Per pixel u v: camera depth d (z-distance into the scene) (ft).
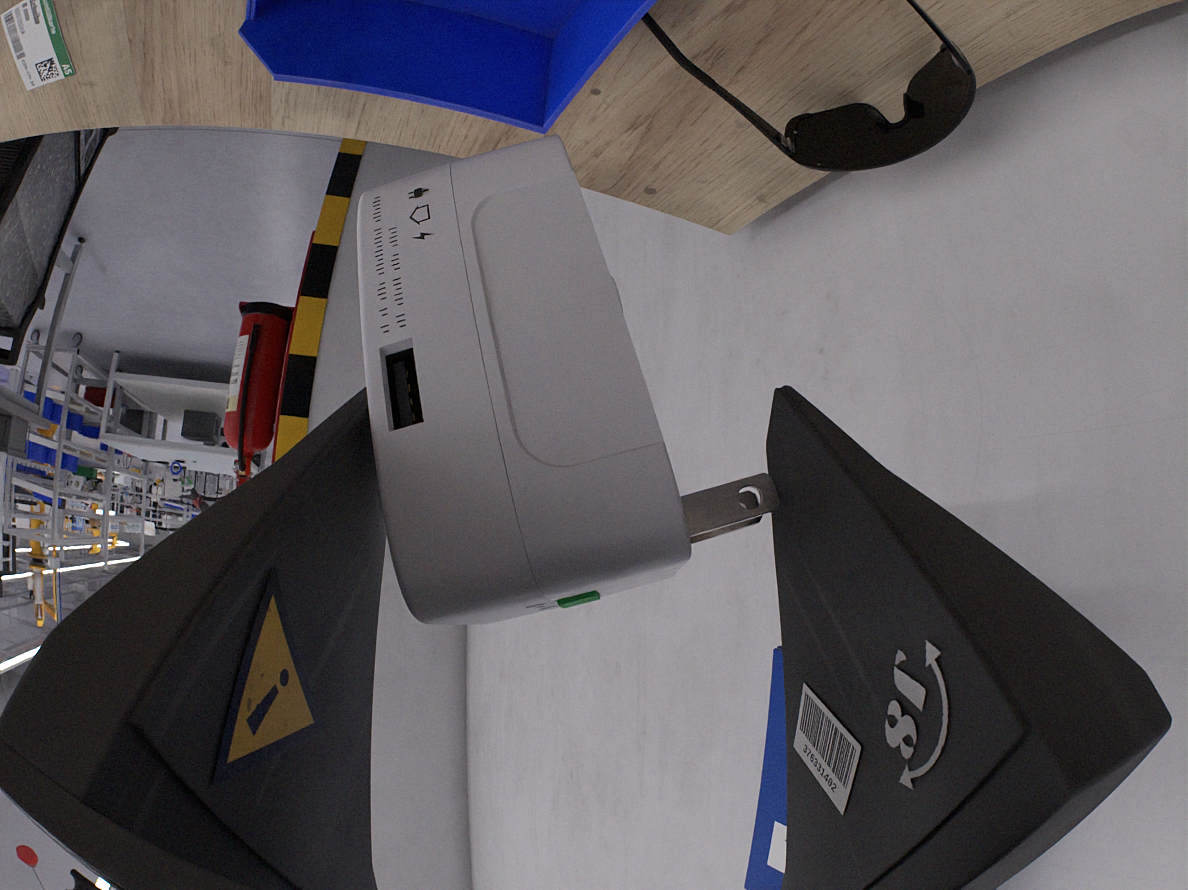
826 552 0.236
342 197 4.053
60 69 0.521
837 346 1.271
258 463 29.799
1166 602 0.488
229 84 0.820
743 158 1.169
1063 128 0.661
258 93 0.874
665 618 1.810
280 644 0.181
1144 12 0.318
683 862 1.490
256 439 4.152
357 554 0.258
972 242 0.917
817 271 1.341
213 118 0.912
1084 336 0.691
